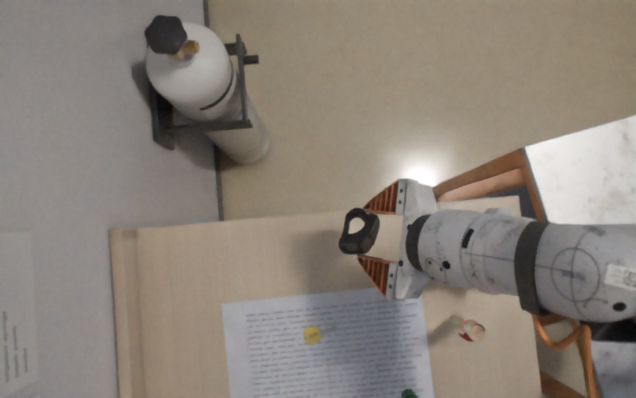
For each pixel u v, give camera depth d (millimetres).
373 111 1755
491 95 1757
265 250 827
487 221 487
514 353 815
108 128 809
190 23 927
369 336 817
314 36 1773
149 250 828
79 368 646
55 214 620
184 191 1254
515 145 1745
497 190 1515
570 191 810
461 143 1746
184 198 1248
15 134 550
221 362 815
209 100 960
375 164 1742
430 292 822
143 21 1042
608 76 1760
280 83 1762
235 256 827
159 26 806
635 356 792
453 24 1775
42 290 576
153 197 1006
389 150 1745
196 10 1602
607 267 365
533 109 1753
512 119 1751
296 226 830
